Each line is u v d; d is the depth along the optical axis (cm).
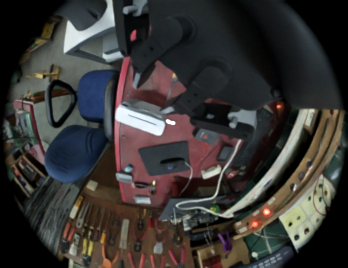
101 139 47.8
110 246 26.1
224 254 30.9
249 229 23.0
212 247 37.5
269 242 20.1
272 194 35.1
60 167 25.9
